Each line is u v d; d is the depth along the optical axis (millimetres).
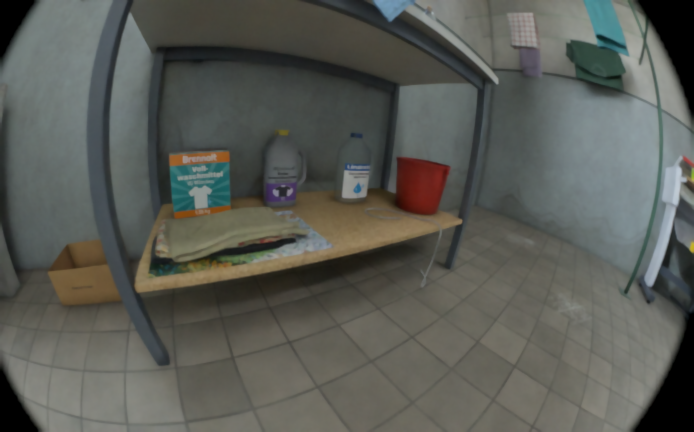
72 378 163
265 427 297
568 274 853
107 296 457
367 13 369
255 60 702
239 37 556
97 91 175
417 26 433
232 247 475
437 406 353
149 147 600
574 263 975
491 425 269
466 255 1076
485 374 415
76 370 193
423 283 833
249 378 404
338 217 755
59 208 443
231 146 830
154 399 267
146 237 731
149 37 391
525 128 1578
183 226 494
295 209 791
